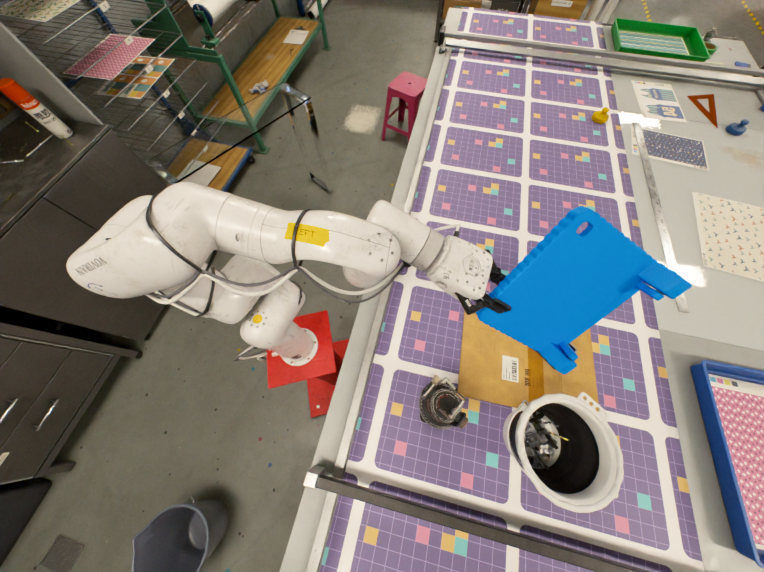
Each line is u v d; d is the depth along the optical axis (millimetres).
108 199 1342
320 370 854
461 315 907
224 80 2622
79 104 1184
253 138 2558
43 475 1335
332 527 674
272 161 2432
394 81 2171
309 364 862
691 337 879
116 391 1621
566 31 1688
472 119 1332
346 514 685
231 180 2173
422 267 463
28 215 1086
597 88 1441
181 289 359
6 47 1011
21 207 1067
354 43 3270
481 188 1144
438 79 1472
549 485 616
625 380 822
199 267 341
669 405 793
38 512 1380
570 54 1488
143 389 1626
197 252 330
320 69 3038
